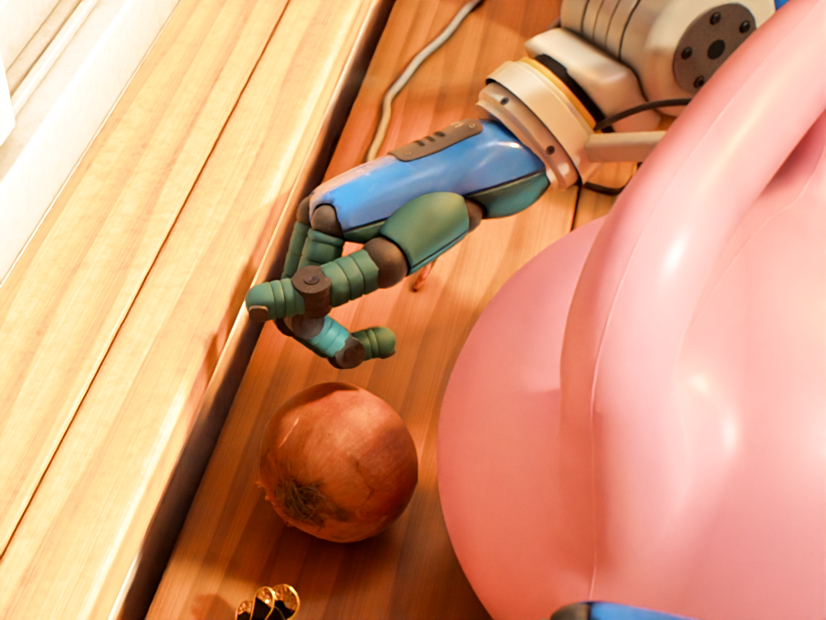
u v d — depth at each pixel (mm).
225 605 673
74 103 751
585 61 645
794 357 489
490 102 655
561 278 549
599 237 439
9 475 589
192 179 741
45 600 535
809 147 567
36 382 632
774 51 467
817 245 520
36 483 586
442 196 635
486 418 549
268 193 723
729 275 510
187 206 722
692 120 450
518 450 531
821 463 479
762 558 483
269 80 807
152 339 644
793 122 455
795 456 480
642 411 441
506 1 1087
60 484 581
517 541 534
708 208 428
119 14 802
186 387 619
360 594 668
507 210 650
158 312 659
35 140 710
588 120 638
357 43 1097
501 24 1061
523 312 554
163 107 799
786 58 464
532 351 537
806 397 484
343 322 821
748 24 628
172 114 792
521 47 1032
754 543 483
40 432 606
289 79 805
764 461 482
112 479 579
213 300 660
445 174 637
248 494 726
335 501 651
